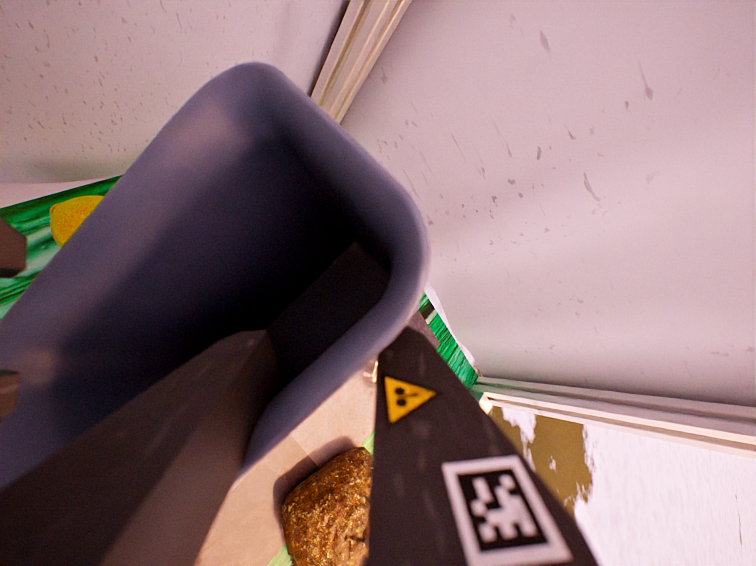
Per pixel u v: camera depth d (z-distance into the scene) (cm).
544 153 29.6
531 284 40.6
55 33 17.5
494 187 35.1
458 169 37.2
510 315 45.2
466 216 39.7
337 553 29.7
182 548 5.6
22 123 21.2
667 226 27.3
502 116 30.4
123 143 28.1
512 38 26.0
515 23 25.3
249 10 23.8
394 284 8.0
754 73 18.9
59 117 22.1
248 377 8.3
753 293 25.1
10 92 19.0
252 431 8.4
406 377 7.1
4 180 25.8
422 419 6.0
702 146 22.0
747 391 30.1
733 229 24.5
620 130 24.8
